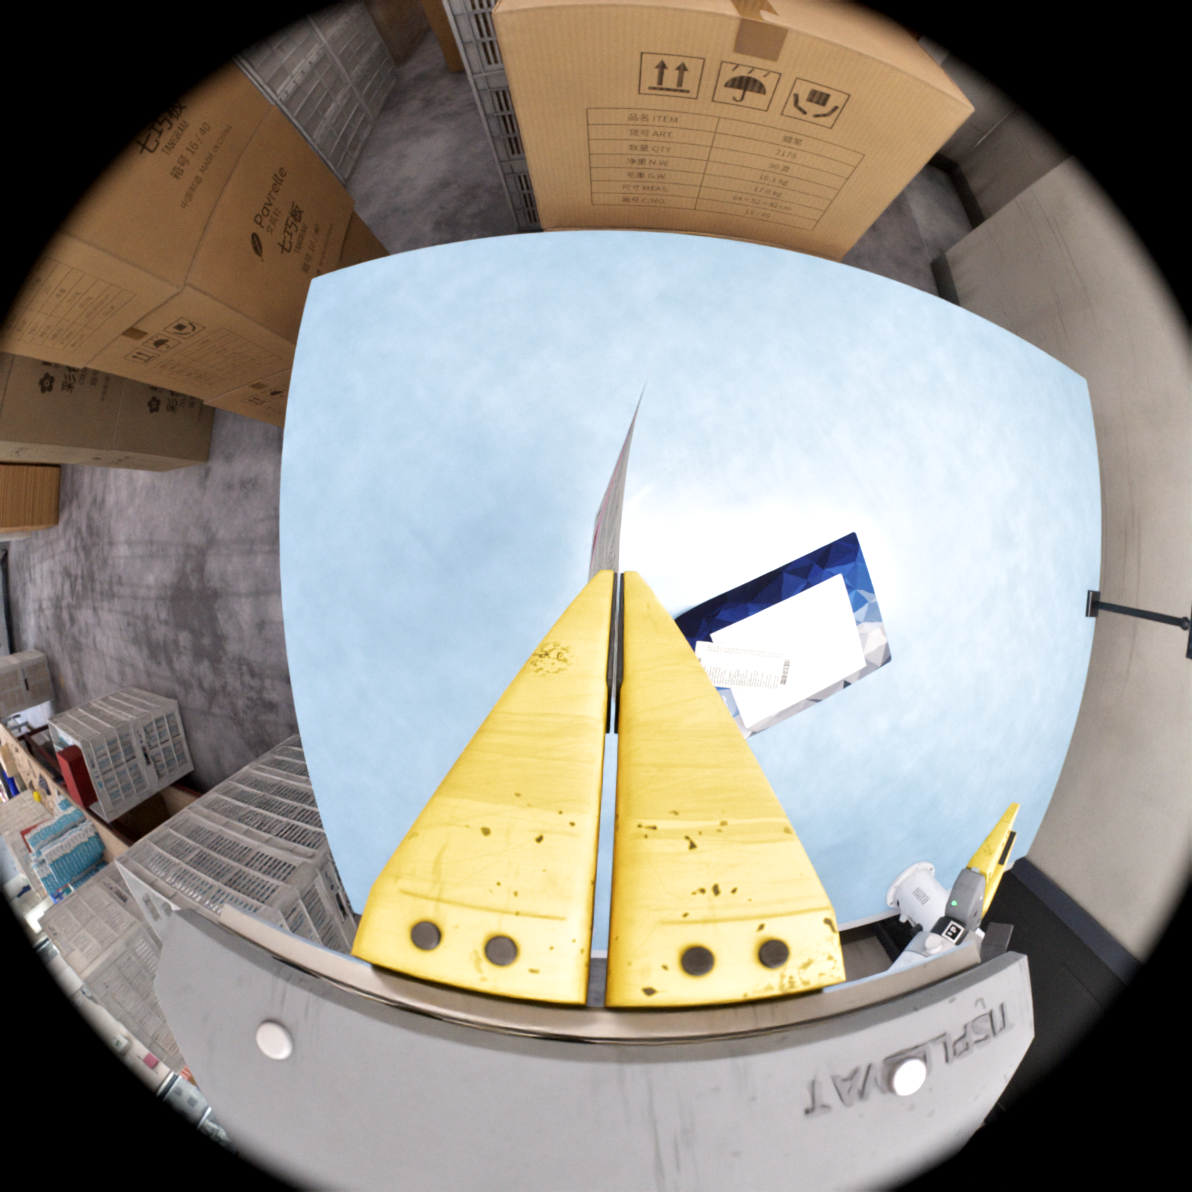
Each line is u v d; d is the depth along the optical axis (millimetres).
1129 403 464
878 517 539
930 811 604
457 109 1133
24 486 1072
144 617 1539
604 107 272
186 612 1522
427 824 62
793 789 598
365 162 1188
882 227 1190
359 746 607
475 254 499
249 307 581
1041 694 568
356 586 572
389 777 613
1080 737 724
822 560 550
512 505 552
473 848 58
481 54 417
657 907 51
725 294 501
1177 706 356
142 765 1266
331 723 604
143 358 533
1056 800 765
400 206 1245
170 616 1529
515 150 825
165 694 1595
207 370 731
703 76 208
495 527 556
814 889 51
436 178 1221
